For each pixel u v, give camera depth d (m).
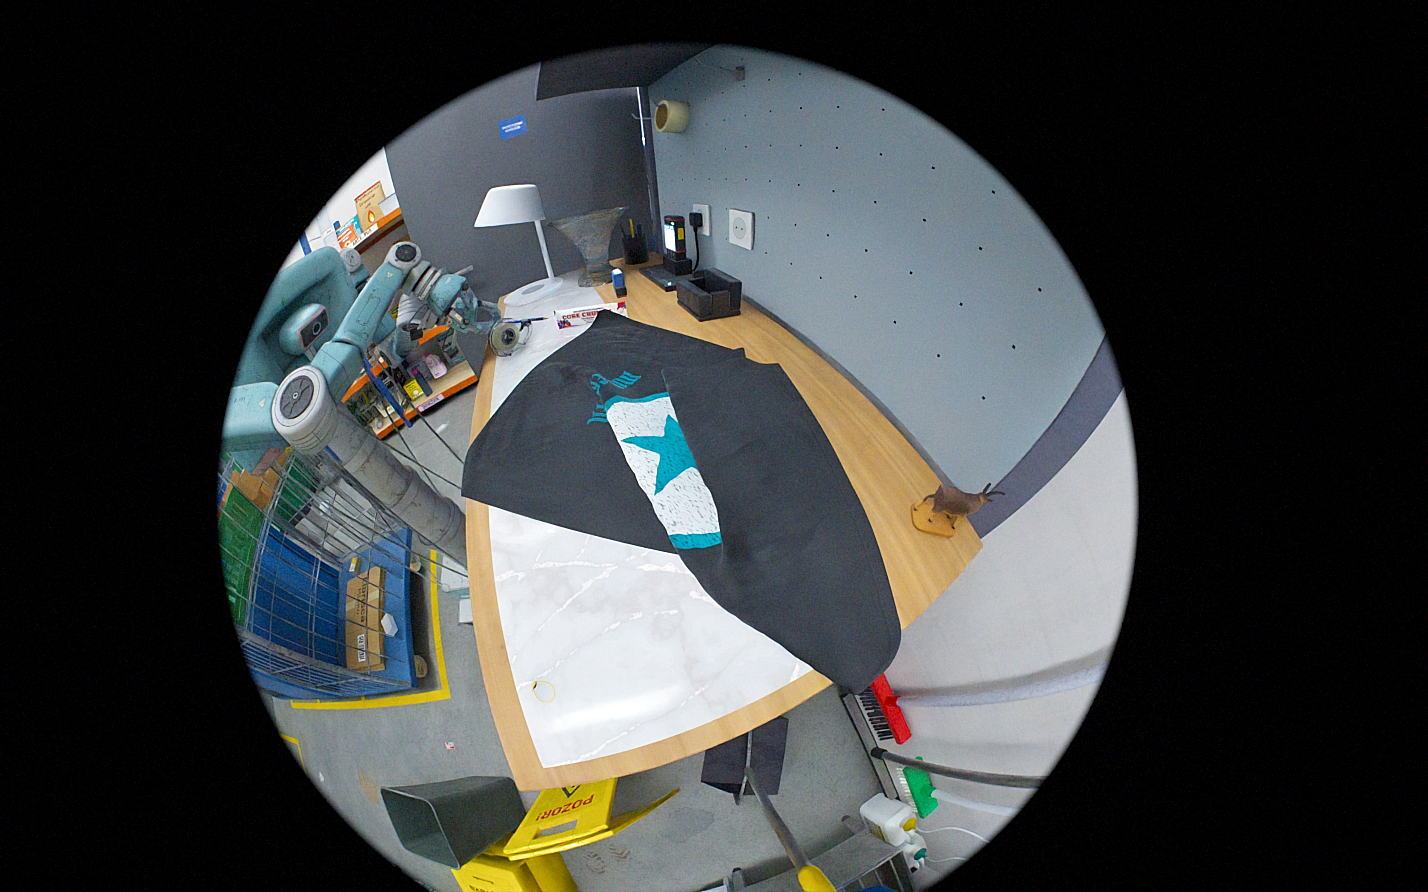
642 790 0.752
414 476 0.614
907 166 0.117
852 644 0.215
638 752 0.188
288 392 0.125
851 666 0.201
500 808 0.561
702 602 0.252
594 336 0.496
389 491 0.541
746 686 0.212
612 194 0.727
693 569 0.253
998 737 0.226
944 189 0.103
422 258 0.581
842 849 0.408
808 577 0.242
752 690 0.210
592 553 0.281
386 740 0.715
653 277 0.627
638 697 0.213
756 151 0.274
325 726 0.607
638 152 0.598
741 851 0.578
